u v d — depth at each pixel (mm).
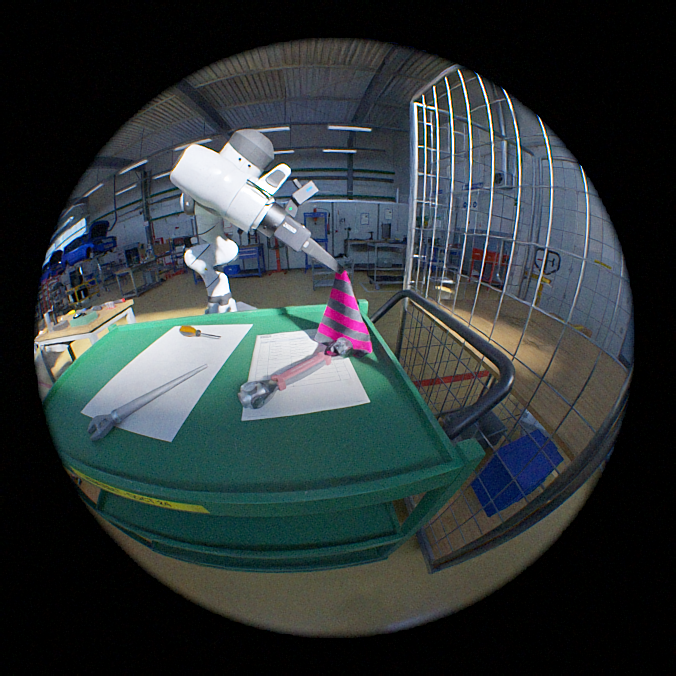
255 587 536
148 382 379
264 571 527
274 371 428
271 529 421
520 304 821
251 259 5970
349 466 249
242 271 5796
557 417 269
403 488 213
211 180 255
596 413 242
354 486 208
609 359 388
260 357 473
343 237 5981
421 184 7599
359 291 4149
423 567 612
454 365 1963
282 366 442
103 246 6138
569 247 2472
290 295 3984
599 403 260
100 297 5576
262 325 625
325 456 263
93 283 9688
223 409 332
